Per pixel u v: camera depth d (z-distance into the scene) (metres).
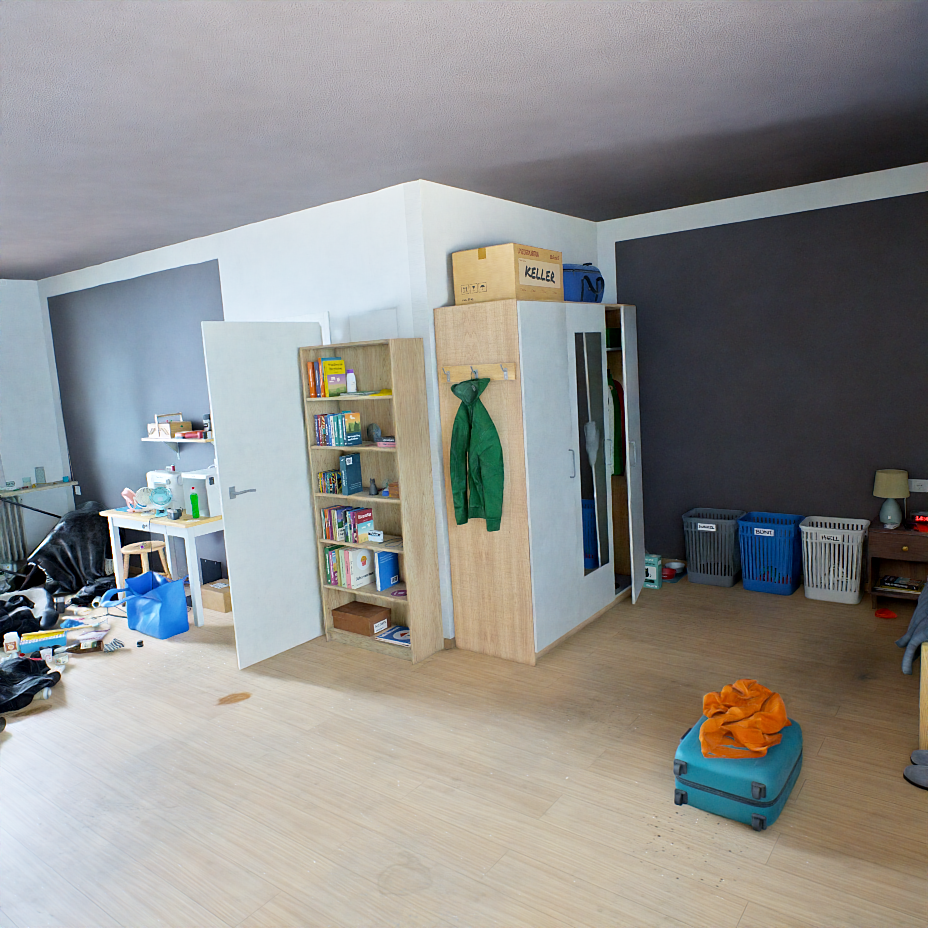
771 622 4.483
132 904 2.410
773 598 4.899
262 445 4.319
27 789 3.142
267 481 4.355
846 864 2.387
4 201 3.955
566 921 2.221
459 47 2.378
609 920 2.215
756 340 5.136
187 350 5.604
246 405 4.223
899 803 2.679
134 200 4.113
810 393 4.974
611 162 3.944
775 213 4.944
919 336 4.549
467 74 2.606
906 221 4.504
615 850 2.523
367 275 4.369
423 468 4.194
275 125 3.015
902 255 4.542
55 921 2.356
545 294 4.169
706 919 2.195
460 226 4.343
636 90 2.874
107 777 3.197
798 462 5.084
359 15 2.119
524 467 3.912
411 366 4.083
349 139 3.261
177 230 5.018
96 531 6.224
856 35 2.482
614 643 4.313
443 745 3.287
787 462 5.128
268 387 4.337
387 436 4.227
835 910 2.198
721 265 5.206
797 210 4.860
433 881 2.429
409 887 2.408
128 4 1.975
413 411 4.109
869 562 4.554
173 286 5.594
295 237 4.698
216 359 4.062
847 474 4.908
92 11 2.000
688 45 2.476
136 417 6.197
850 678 3.683
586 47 2.440
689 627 4.486
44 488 6.773
